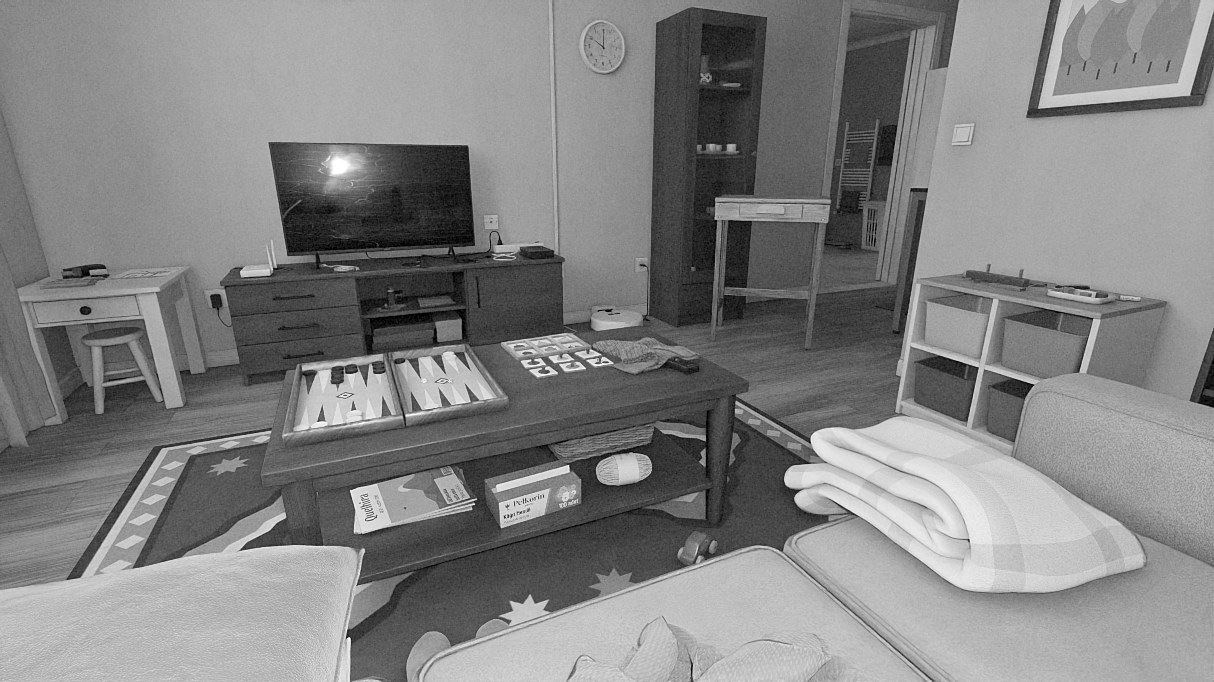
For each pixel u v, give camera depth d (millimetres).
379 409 1252
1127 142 1827
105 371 2623
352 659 1133
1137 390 954
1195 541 835
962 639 667
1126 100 1807
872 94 6919
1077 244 1987
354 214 2790
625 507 1422
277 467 1021
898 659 638
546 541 1492
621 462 1480
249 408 2340
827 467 944
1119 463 910
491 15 2948
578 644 645
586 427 1307
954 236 2385
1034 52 2034
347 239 2807
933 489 776
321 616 406
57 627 341
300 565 446
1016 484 785
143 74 2435
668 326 3555
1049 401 998
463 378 1437
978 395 1980
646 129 3487
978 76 2219
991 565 700
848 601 752
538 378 1450
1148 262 1816
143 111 2467
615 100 3354
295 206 2675
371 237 2851
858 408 2336
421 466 1161
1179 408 883
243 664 329
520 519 1353
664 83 3312
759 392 2505
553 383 1420
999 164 2188
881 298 4318
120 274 2450
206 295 2741
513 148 3178
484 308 2938
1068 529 748
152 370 2513
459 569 1388
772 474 1819
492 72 3025
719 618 683
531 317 3063
